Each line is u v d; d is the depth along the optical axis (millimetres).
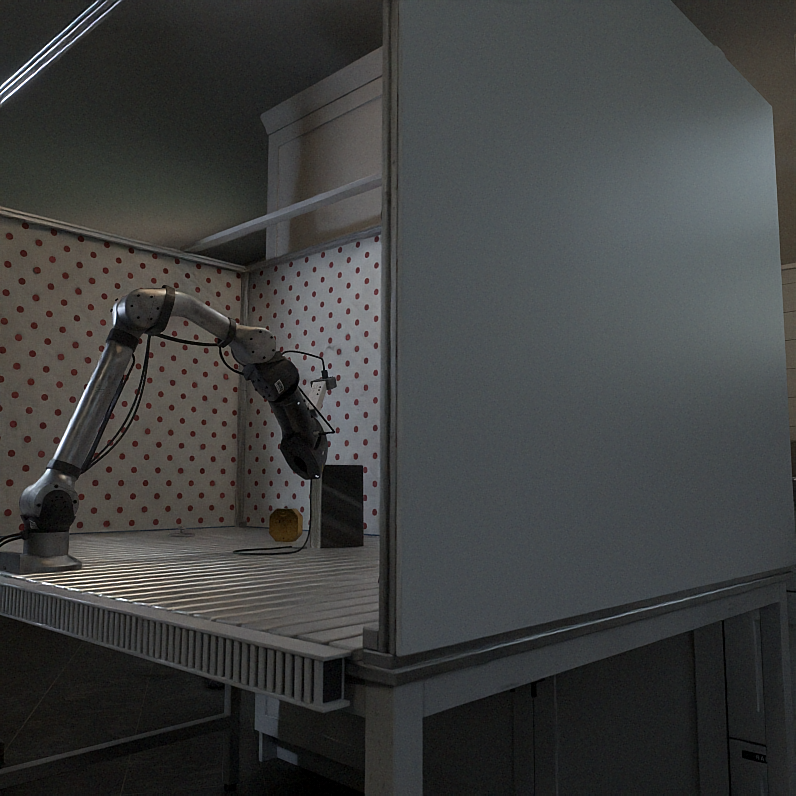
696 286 1106
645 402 961
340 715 2271
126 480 2170
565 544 802
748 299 1259
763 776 1440
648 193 1013
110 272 2182
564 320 835
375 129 2380
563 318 833
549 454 793
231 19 2609
